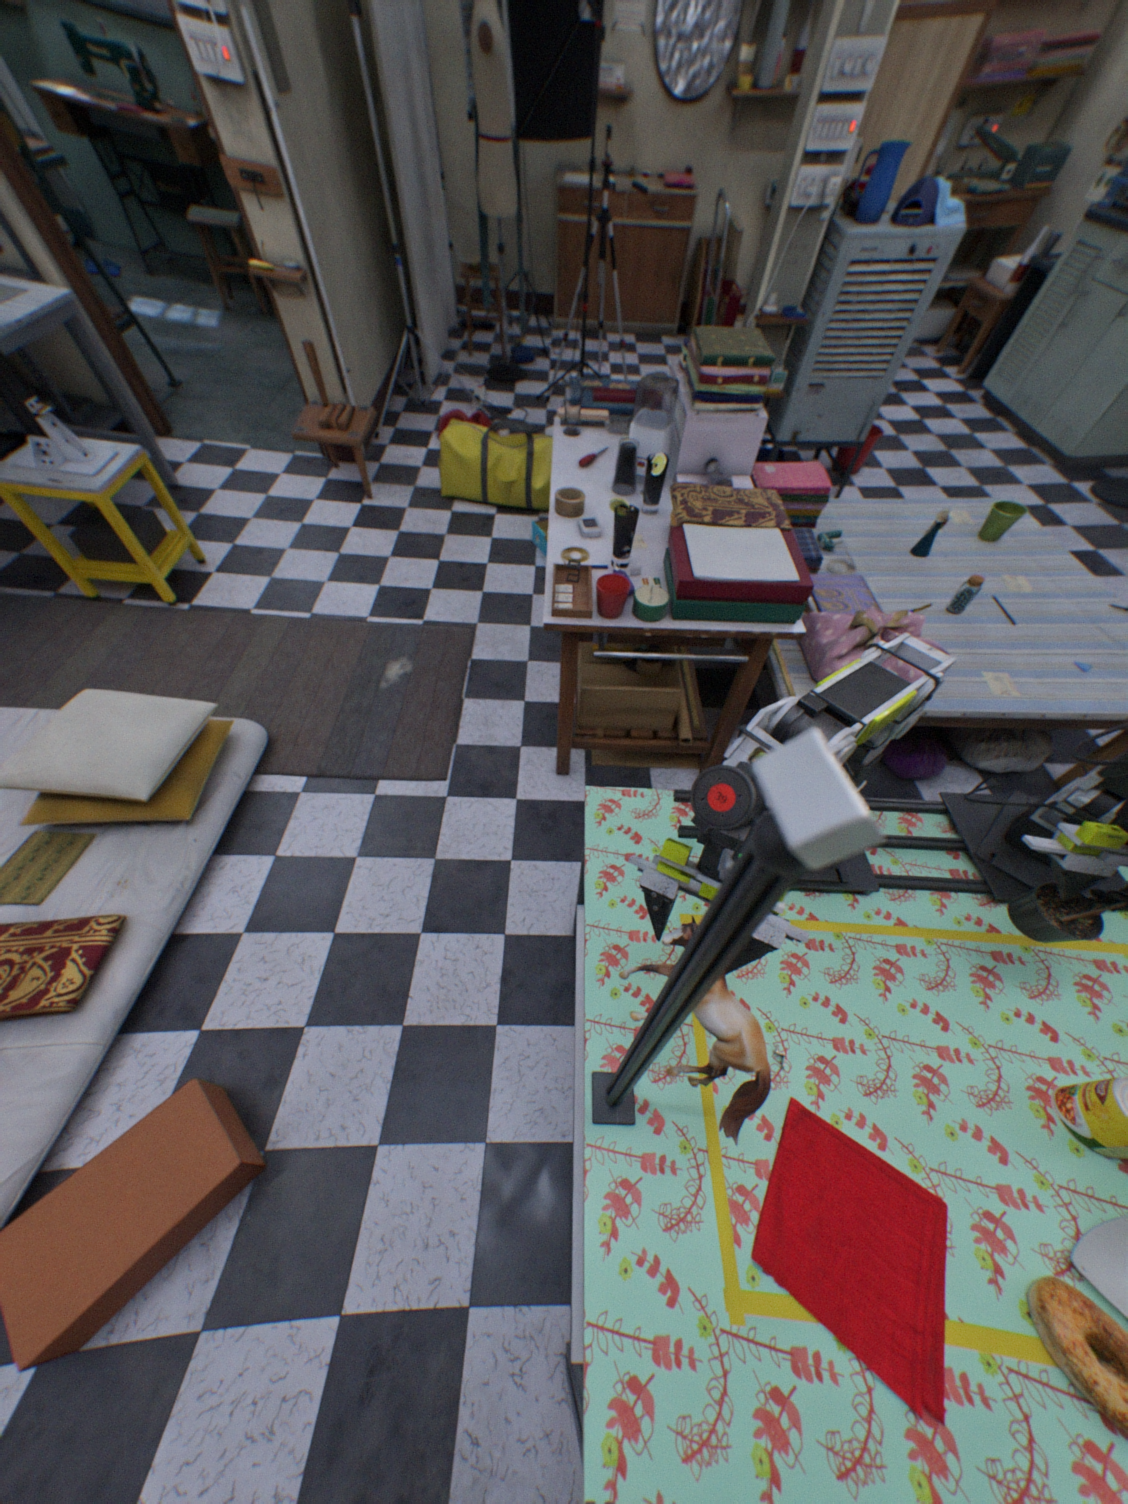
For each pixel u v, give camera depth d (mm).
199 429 3522
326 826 1848
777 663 1783
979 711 1693
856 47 2342
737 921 282
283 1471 1079
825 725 546
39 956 1444
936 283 2764
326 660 2342
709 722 2241
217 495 3088
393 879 1740
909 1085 827
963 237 5172
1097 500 3483
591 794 1117
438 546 2941
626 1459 616
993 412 4292
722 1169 750
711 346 1760
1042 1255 733
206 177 4857
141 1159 1198
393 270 4166
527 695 2286
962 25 2832
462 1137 1343
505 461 3029
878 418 4227
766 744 529
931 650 676
